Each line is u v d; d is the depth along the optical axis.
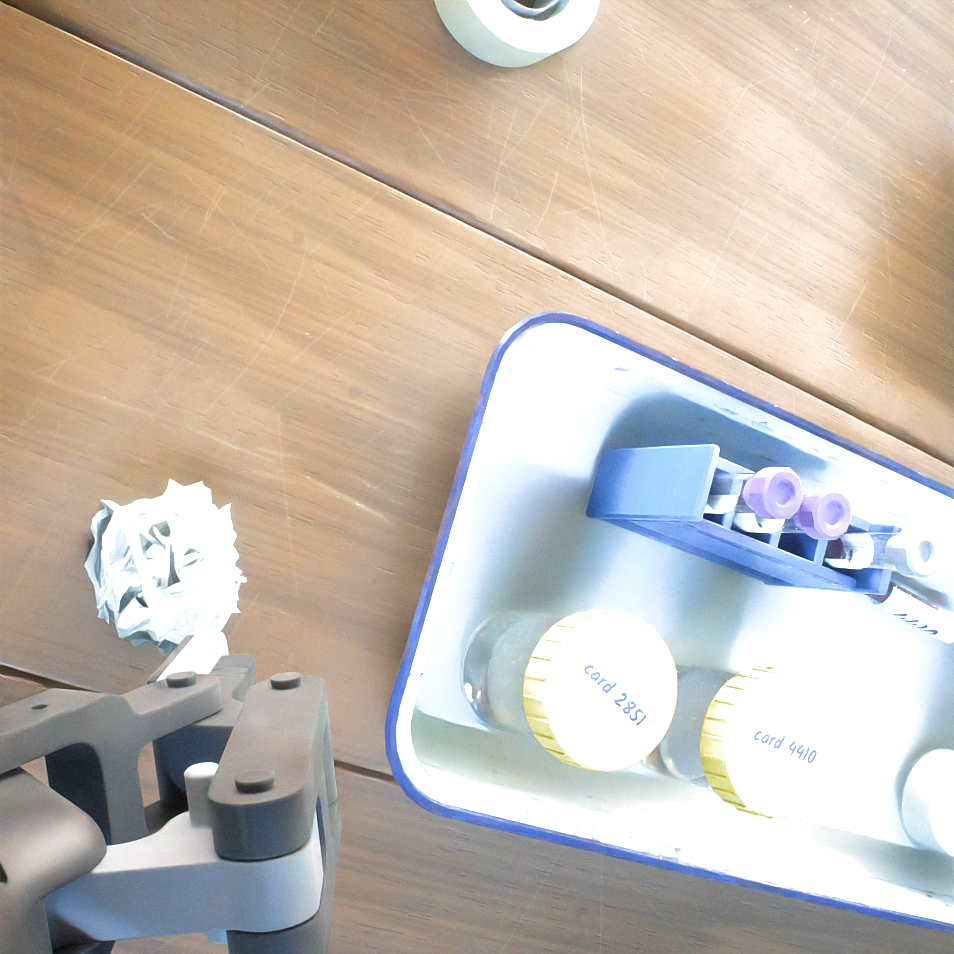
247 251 0.433
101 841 0.175
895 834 0.562
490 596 0.473
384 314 0.455
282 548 0.440
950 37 0.576
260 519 0.436
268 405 0.437
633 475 0.468
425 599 0.428
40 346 0.404
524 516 0.478
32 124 0.401
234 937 0.173
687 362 0.512
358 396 0.451
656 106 0.505
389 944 0.459
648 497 0.457
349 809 0.451
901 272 0.563
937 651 0.572
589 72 0.491
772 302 0.531
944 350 0.574
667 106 0.507
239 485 0.433
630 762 0.423
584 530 0.490
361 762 0.453
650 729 0.426
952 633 0.556
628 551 0.499
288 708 0.208
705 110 0.515
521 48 0.456
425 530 0.463
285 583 0.440
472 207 0.470
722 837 0.514
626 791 0.500
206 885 0.171
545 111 0.483
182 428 0.424
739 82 0.523
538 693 0.413
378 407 0.455
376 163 0.453
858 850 0.553
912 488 0.526
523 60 0.468
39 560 0.404
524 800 0.458
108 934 0.172
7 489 0.400
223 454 0.430
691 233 0.513
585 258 0.491
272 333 0.437
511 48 0.457
